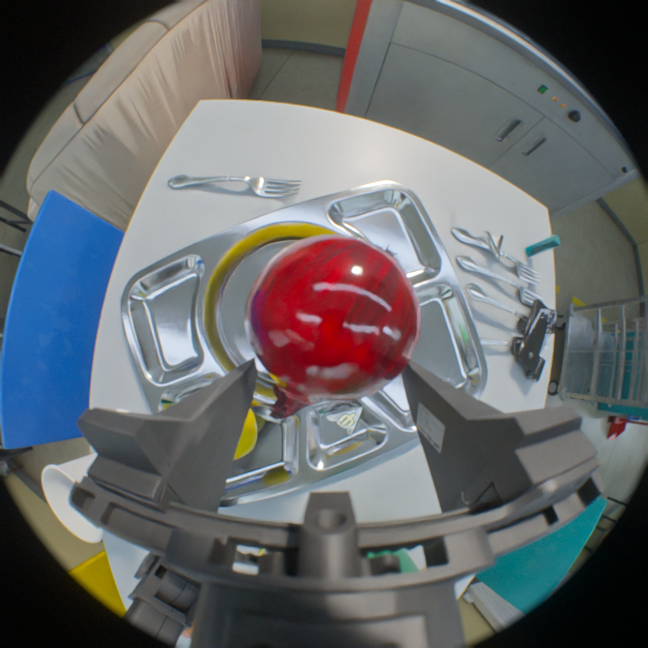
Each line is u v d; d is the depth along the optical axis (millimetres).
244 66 717
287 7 782
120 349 254
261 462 260
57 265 219
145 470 52
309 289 82
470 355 277
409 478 278
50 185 379
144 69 294
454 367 287
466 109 484
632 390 652
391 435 256
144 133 448
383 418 257
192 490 66
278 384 108
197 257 254
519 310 315
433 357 285
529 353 296
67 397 264
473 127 544
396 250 293
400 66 398
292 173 294
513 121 465
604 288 1311
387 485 275
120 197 570
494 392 299
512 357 307
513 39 196
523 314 312
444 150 325
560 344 1176
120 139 396
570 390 995
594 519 231
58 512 117
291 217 264
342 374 85
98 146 359
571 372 1003
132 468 53
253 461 259
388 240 293
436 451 85
